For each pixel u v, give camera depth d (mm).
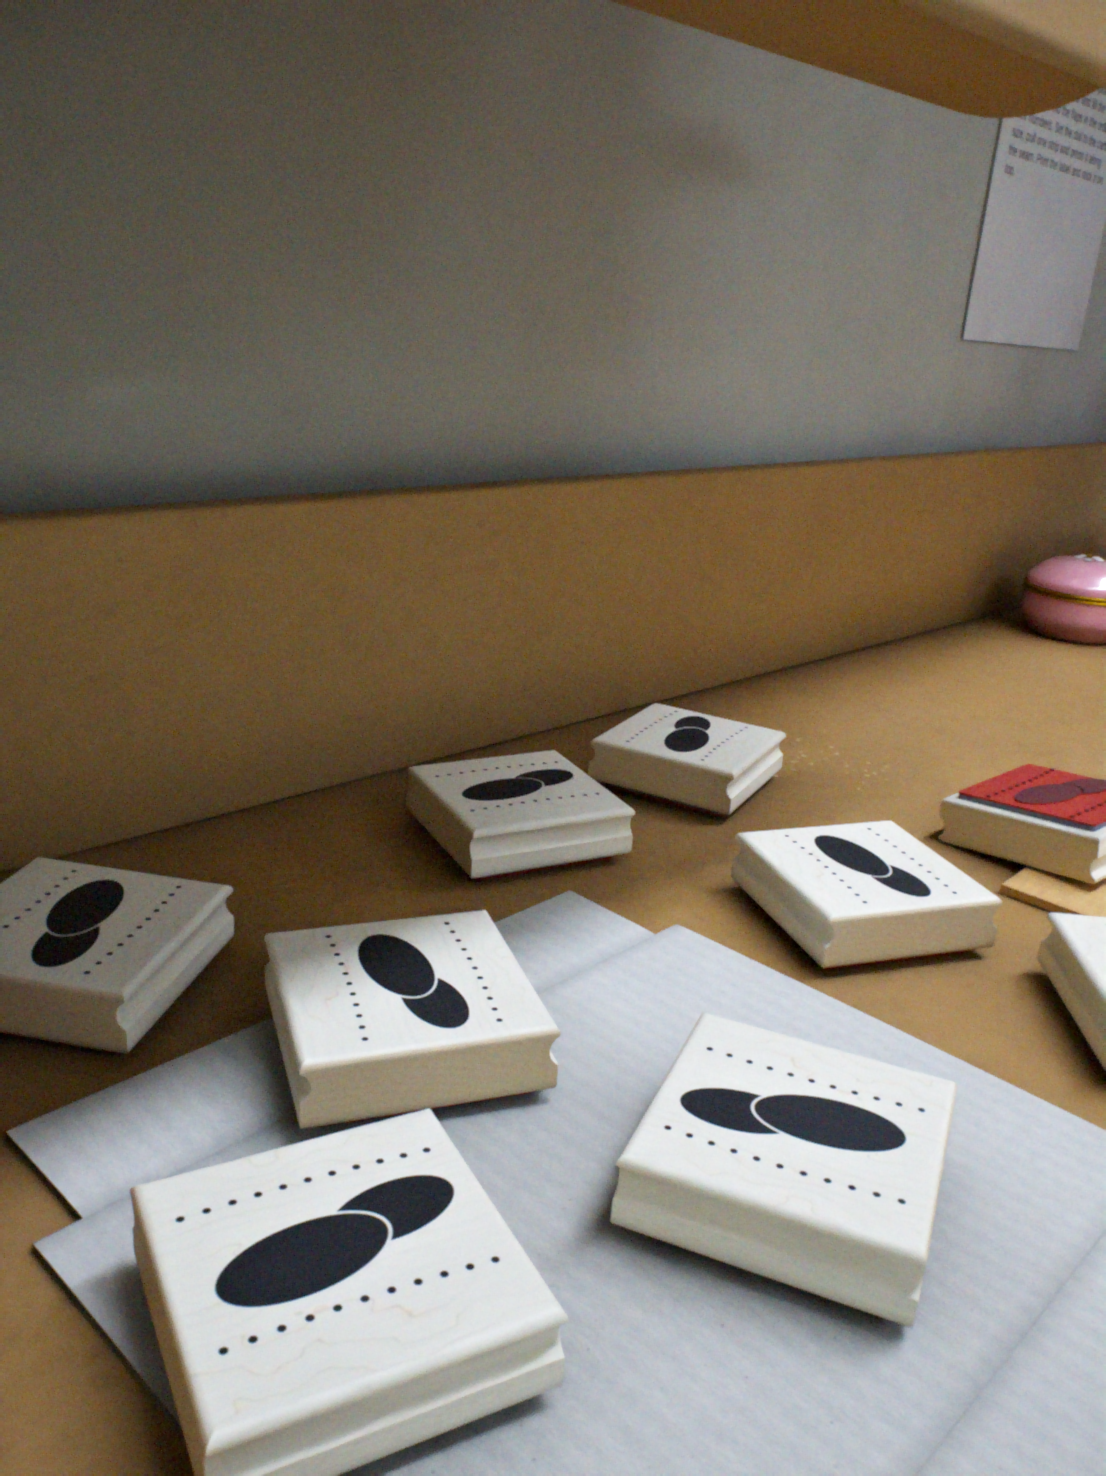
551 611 662
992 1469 258
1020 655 925
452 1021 356
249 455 541
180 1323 247
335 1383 236
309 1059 334
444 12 545
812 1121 323
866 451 890
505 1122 356
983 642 955
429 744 627
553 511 641
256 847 523
